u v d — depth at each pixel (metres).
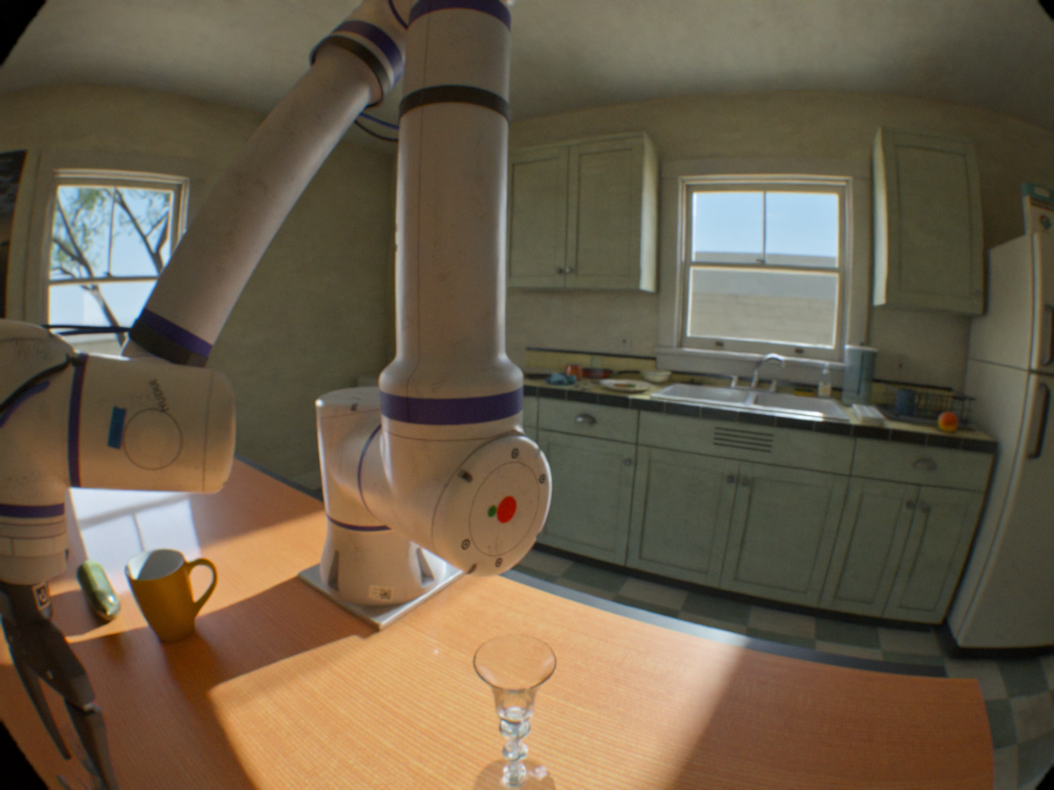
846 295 1.971
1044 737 0.472
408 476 0.440
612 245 2.212
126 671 0.348
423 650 0.512
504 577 0.702
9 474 0.152
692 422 1.823
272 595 0.580
